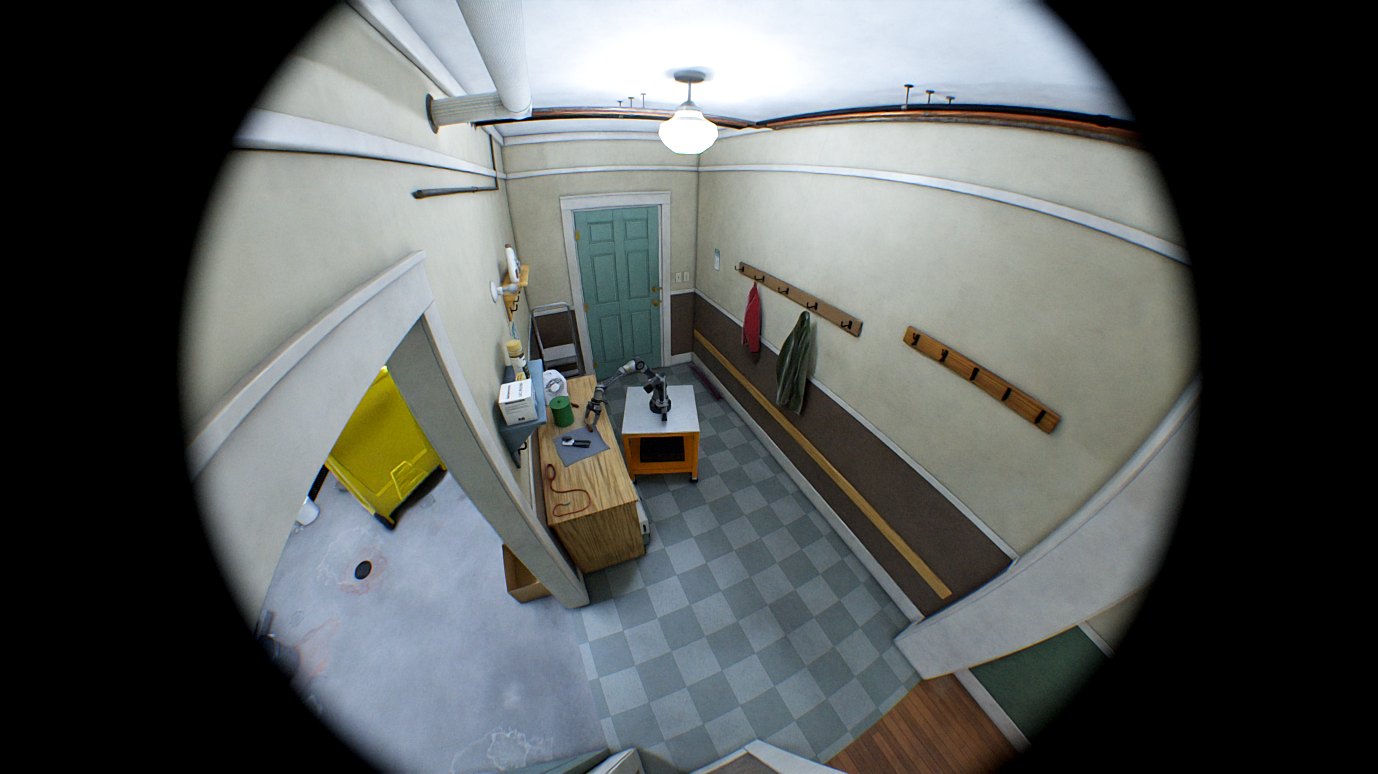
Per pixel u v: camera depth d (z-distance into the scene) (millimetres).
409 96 495
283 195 193
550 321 3152
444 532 1982
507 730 1004
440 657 1246
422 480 2244
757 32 643
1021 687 787
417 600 1503
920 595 1471
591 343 3496
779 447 2743
